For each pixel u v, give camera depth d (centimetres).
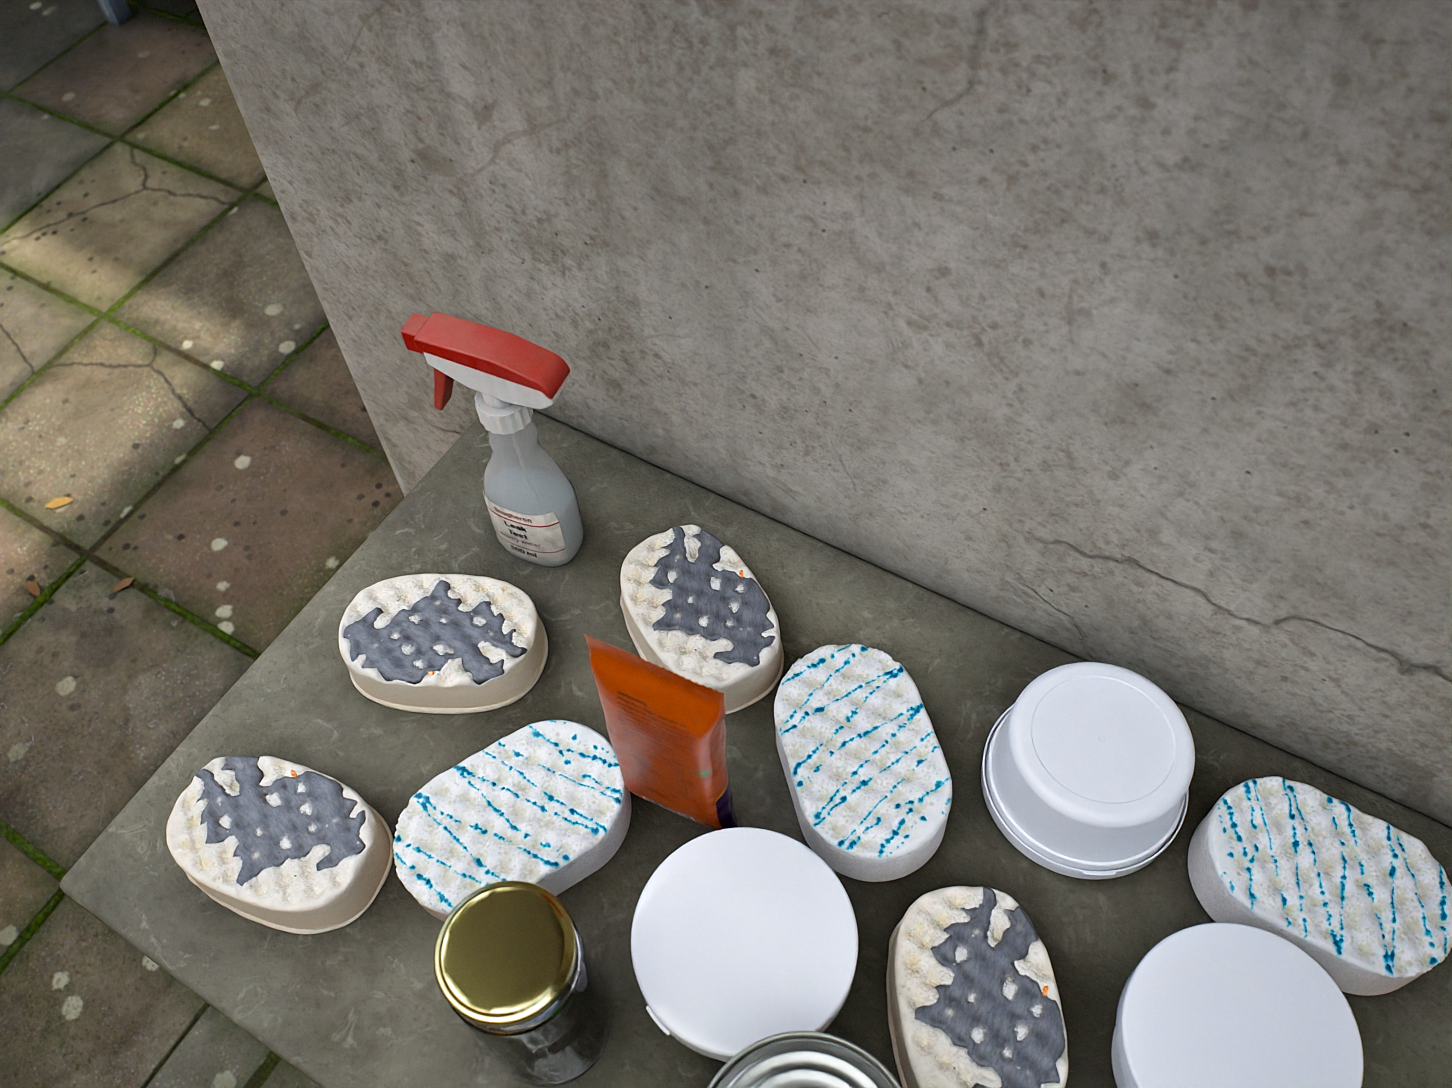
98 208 245.1
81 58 277.2
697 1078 65.7
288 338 220.8
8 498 202.8
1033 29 48.7
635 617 78.3
